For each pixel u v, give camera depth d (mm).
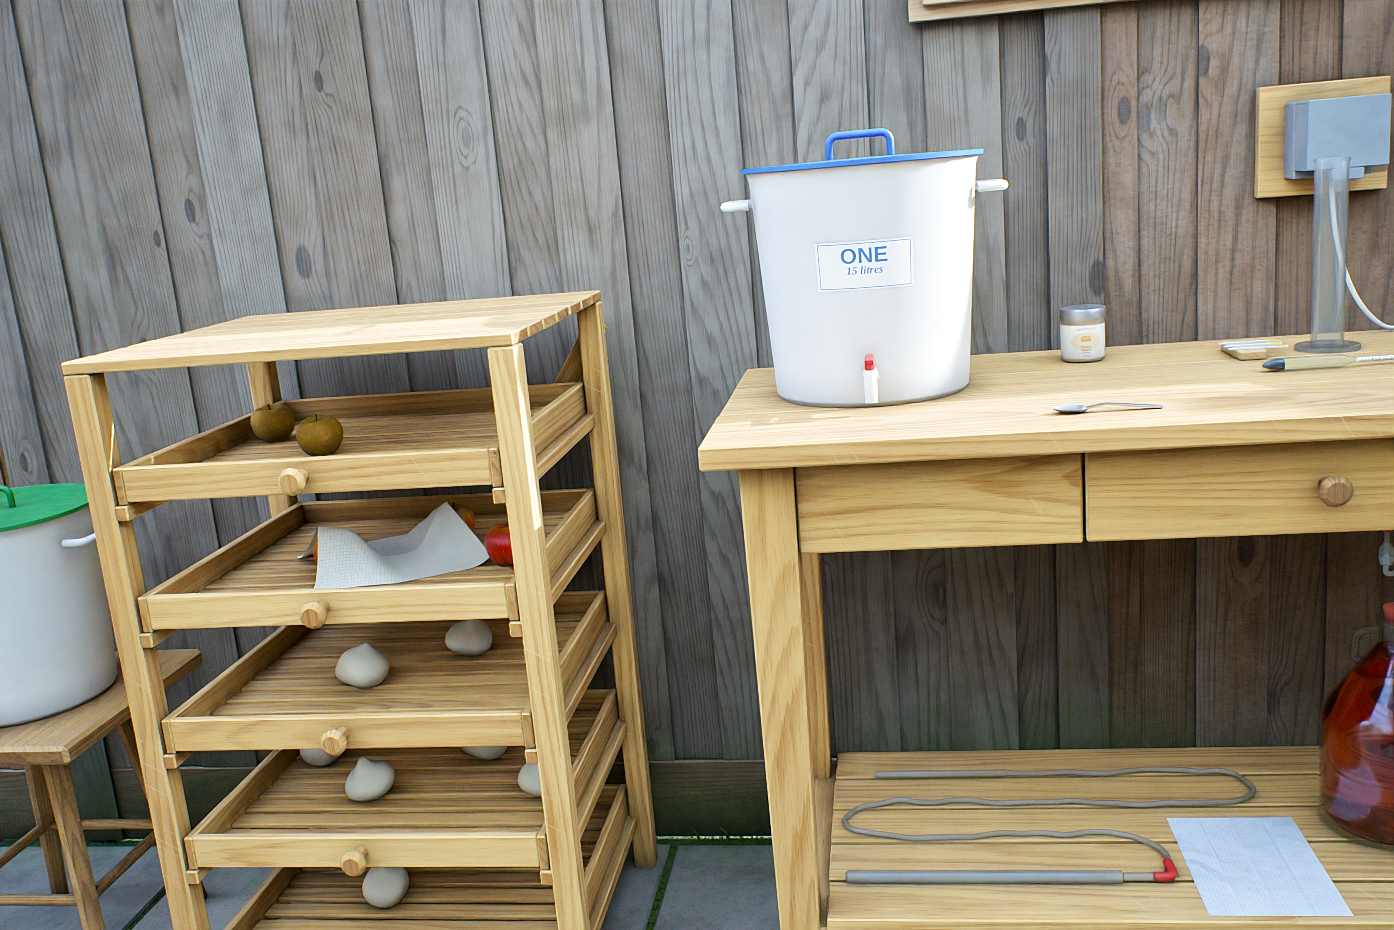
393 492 2192
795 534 1496
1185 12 1847
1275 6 1824
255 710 1802
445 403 2041
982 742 2149
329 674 1915
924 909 1615
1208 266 1919
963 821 1818
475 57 1999
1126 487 1435
